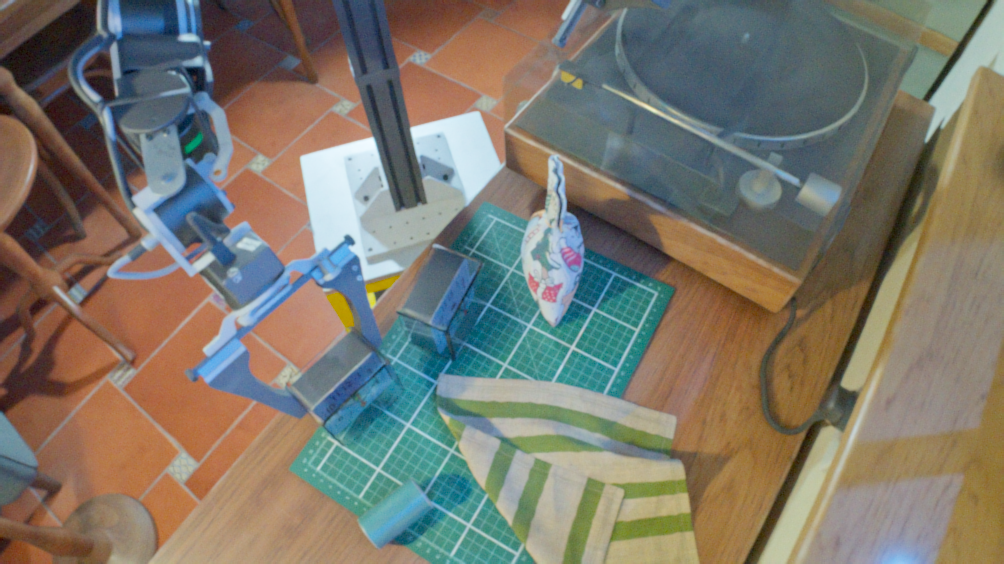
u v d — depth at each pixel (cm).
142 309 153.2
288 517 53.7
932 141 79.1
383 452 56.4
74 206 159.4
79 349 147.5
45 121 124.7
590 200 66.4
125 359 143.4
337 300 104.4
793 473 58.9
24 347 145.3
